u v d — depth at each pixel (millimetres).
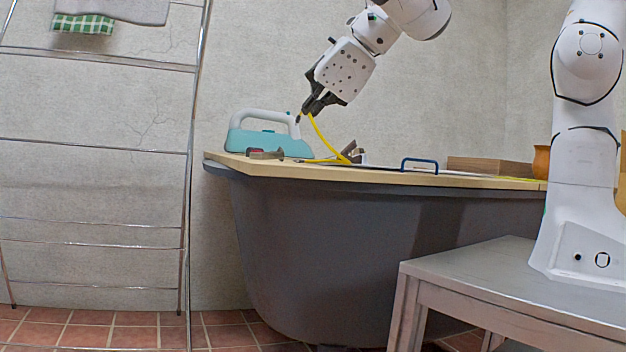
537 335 352
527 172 1395
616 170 1254
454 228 805
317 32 1382
